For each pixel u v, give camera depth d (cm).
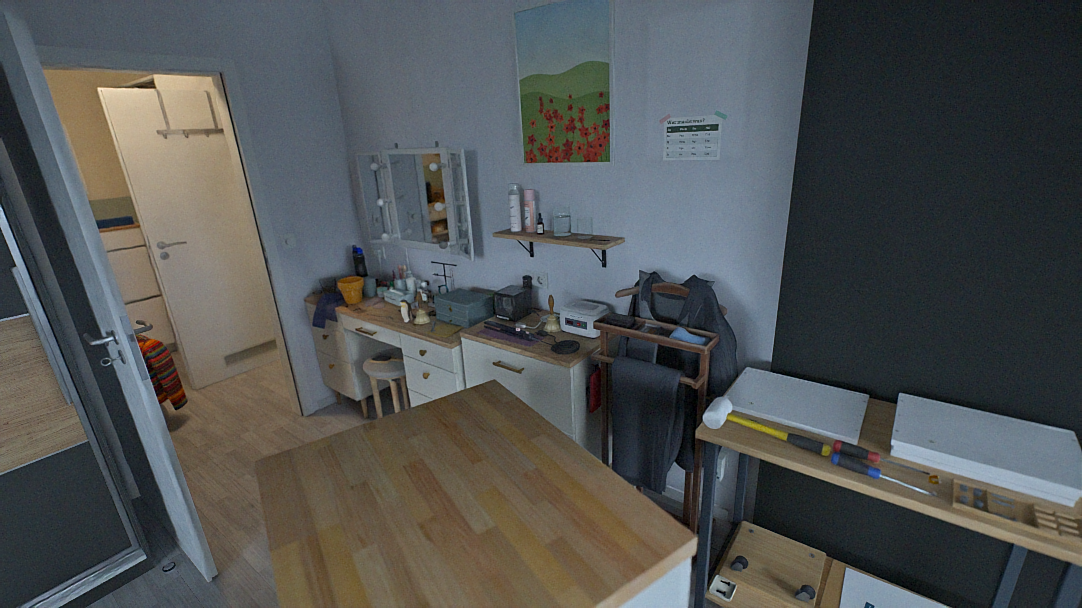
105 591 191.5
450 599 78.7
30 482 170.8
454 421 127.7
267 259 277.1
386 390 337.7
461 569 84.0
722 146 169.8
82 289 176.9
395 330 244.3
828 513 177.3
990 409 139.6
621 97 186.8
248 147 259.6
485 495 101.0
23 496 169.9
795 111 153.6
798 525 185.8
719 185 174.2
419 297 243.6
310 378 310.6
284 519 97.3
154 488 209.8
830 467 123.0
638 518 93.0
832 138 143.9
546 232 220.9
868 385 157.1
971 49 121.1
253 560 204.7
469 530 92.2
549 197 221.0
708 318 170.9
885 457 125.5
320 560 87.3
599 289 218.9
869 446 130.0
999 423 128.8
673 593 88.6
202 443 287.9
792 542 176.2
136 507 238.8
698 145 174.4
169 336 411.3
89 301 175.3
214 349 356.0
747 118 162.4
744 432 138.6
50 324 167.8
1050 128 116.9
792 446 131.6
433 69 241.5
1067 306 123.9
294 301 294.3
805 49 147.4
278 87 267.8
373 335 259.7
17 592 172.8
